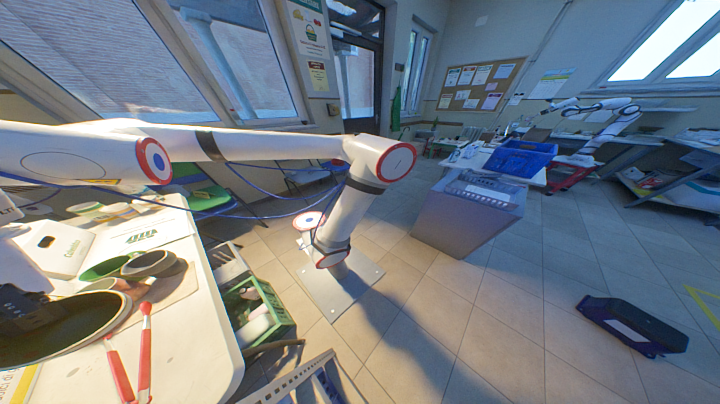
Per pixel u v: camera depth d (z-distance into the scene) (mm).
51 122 802
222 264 1160
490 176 951
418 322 849
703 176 1612
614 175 2345
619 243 1320
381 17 1877
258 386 658
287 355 739
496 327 828
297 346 766
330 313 878
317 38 1399
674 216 1630
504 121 2738
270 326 716
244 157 293
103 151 148
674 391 643
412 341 781
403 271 1107
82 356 313
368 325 838
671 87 1704
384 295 969
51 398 268
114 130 178
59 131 139
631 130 2025
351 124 2436
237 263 1095
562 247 1286
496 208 748
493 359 725
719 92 1585
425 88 3052
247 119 1433
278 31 1261
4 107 714
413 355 738
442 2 2185
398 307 912
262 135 291
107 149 150
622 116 1431
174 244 563
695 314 876
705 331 811
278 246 1305
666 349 665
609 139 1504
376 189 342
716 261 1167
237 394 640
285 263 1166
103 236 590
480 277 1067
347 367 705
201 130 245
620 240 1349
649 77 1782
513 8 2009
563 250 1259
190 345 327
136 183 177
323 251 418
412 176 2550
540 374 684
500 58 2329
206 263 520
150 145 180
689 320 852
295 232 1447
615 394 637
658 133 1923
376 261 1178
